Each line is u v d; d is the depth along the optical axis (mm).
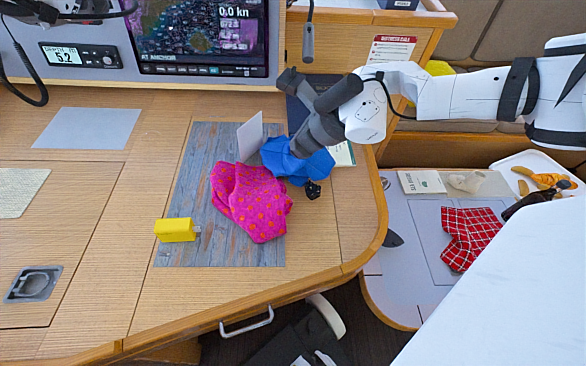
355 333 1182
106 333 492
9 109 820
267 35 757
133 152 747
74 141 758
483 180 1128
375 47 928
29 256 566
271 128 827
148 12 712
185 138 793
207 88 849
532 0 1485
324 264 588
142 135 786
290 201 634
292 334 1004
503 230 91
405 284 945
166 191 677
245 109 878
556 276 66
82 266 559
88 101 861
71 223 613
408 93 456
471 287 75
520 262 75
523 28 1583
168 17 721
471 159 1649
